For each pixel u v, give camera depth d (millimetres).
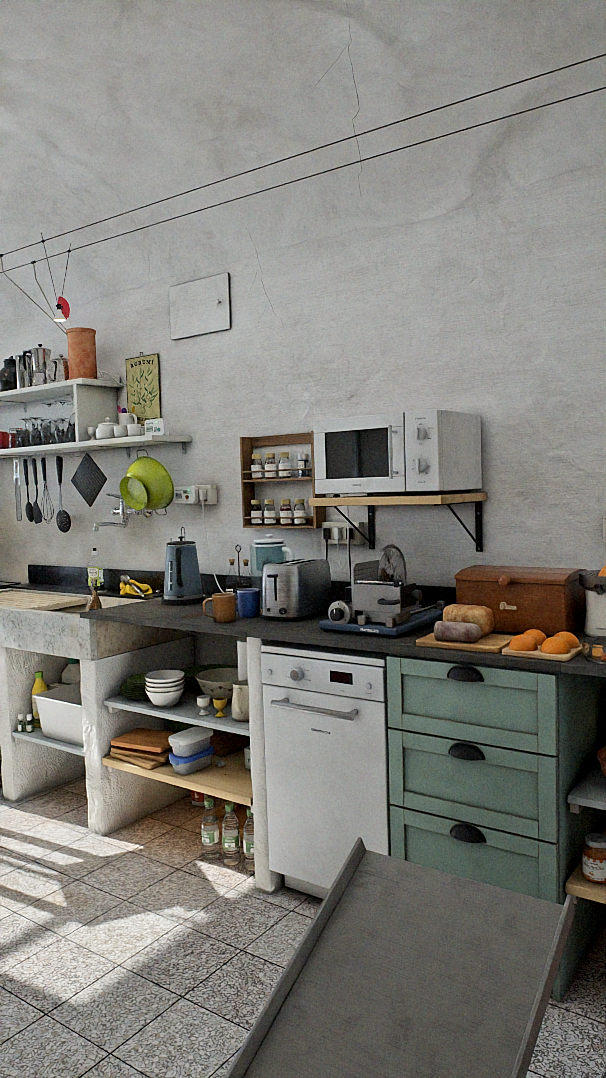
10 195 3274
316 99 2507
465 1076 407
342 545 2924
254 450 3145
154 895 2548
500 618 2267
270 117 2622
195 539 3375
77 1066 1783
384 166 2627
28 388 3609
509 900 487
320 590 2677
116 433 3320
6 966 2178
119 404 3601
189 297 3280
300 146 2686
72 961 2194
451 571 2670
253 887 2580
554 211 2379
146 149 2853
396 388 2744
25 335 3984
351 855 540
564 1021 1880
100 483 3515
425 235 2639
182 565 3052
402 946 483
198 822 3104
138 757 2920
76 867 2755
